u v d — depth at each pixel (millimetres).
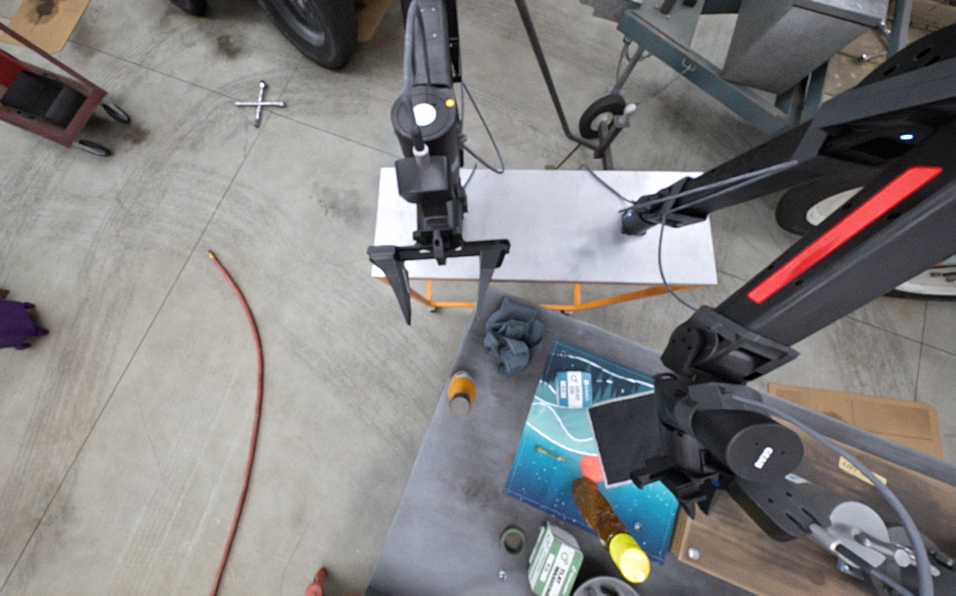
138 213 1478
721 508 418
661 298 1350
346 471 1246
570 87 1559
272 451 1266
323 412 1291
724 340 238
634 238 530
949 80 146
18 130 1579
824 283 186
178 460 1267
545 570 390
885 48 999
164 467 1263
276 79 1604
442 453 456
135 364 1344
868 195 175
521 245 531
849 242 177
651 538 429
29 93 1398
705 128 1500
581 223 537
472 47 1616
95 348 1361
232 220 1461
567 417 460
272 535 1209
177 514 1230
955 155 145
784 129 1070
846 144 197
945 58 151
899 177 164
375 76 1595
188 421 1295
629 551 299
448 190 179
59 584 1192
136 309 1390
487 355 481
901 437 1224
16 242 1463
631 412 458
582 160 1482
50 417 1310
